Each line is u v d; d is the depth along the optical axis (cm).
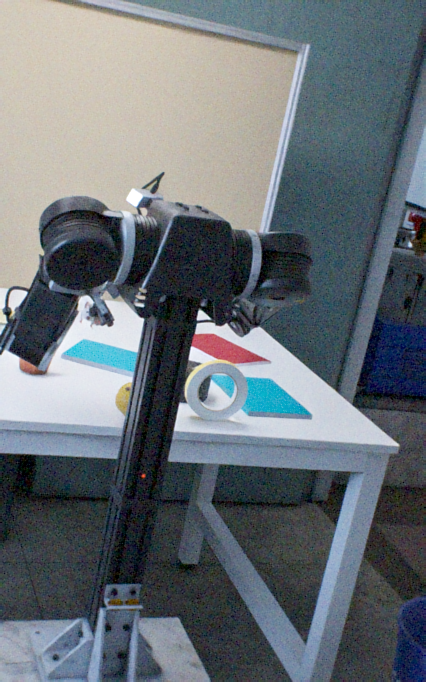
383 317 374.8
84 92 242.5
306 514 346.9
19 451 172.6
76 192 249.9
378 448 195.6
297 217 313.3
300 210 312.8
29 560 279.3
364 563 319.8
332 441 191.7
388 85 308.5
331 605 206.4
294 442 188.9
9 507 284.7
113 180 251.9
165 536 309.4
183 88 249.8
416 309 372.1
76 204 131.3
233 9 284.8
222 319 139.2
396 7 300.9
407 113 318.9
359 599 296.4
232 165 260.6
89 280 133.7
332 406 212.7
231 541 265.7
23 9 232.0
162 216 135.0
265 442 186.9
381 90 308.3
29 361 147.3
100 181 250.9
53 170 246.3
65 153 245.9
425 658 222.7
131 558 150.4
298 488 348.6
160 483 147.7
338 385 344.5
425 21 311.7
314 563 312.6
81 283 133.8
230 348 237.6
